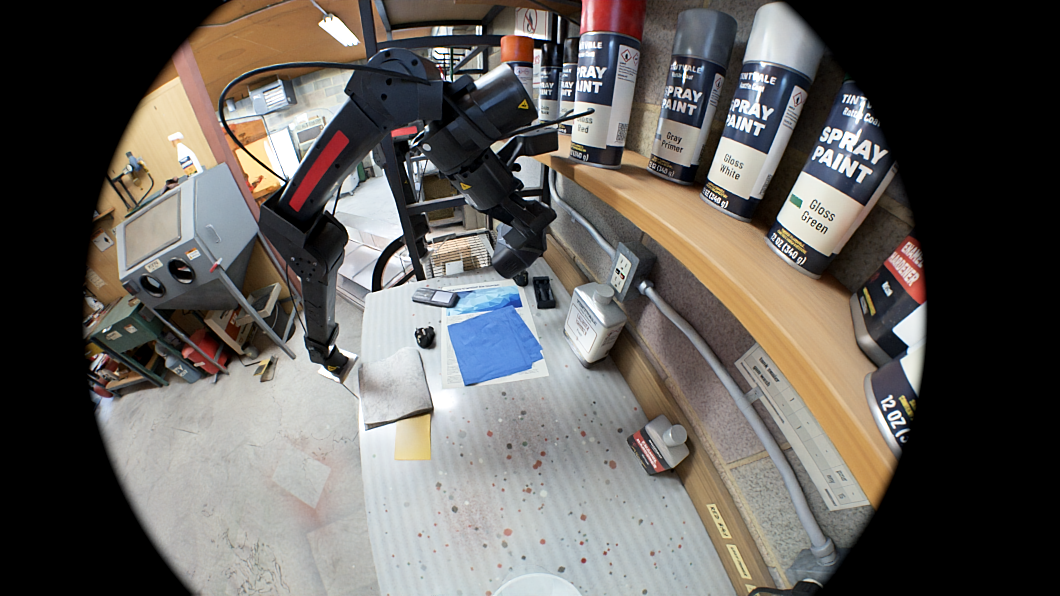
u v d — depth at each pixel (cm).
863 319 7.1
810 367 7.0
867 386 5.2
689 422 36.6
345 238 32.4
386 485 37.6
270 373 144.7
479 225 272.5
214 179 80.2
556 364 56.5
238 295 104.4
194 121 61.5
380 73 11.9
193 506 67.9
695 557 25.5
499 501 36.9
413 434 44.9
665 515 32.2
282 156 279.5
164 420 99.1
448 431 45.9
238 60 116.1
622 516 33.4
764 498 20.1
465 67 149.3
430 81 13.8
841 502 9.9
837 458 11.6
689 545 27.3
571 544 31.0
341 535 83.5
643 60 24.5
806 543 12.2
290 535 76.9
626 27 12.6
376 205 347.6
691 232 14.5
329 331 42.8
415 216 72.3
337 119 16.1
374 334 62.3
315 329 39.7
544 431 46.0
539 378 54.1
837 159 6.9
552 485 38.6
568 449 43.2
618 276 43.9
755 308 10.0
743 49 12.0
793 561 13.0
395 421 46.8
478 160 22.2
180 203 65.2
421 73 14.0
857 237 9.7
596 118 20.2
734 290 11.2
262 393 133.7
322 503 93.1
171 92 43.5
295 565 66.7
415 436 44.7
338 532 84.2
